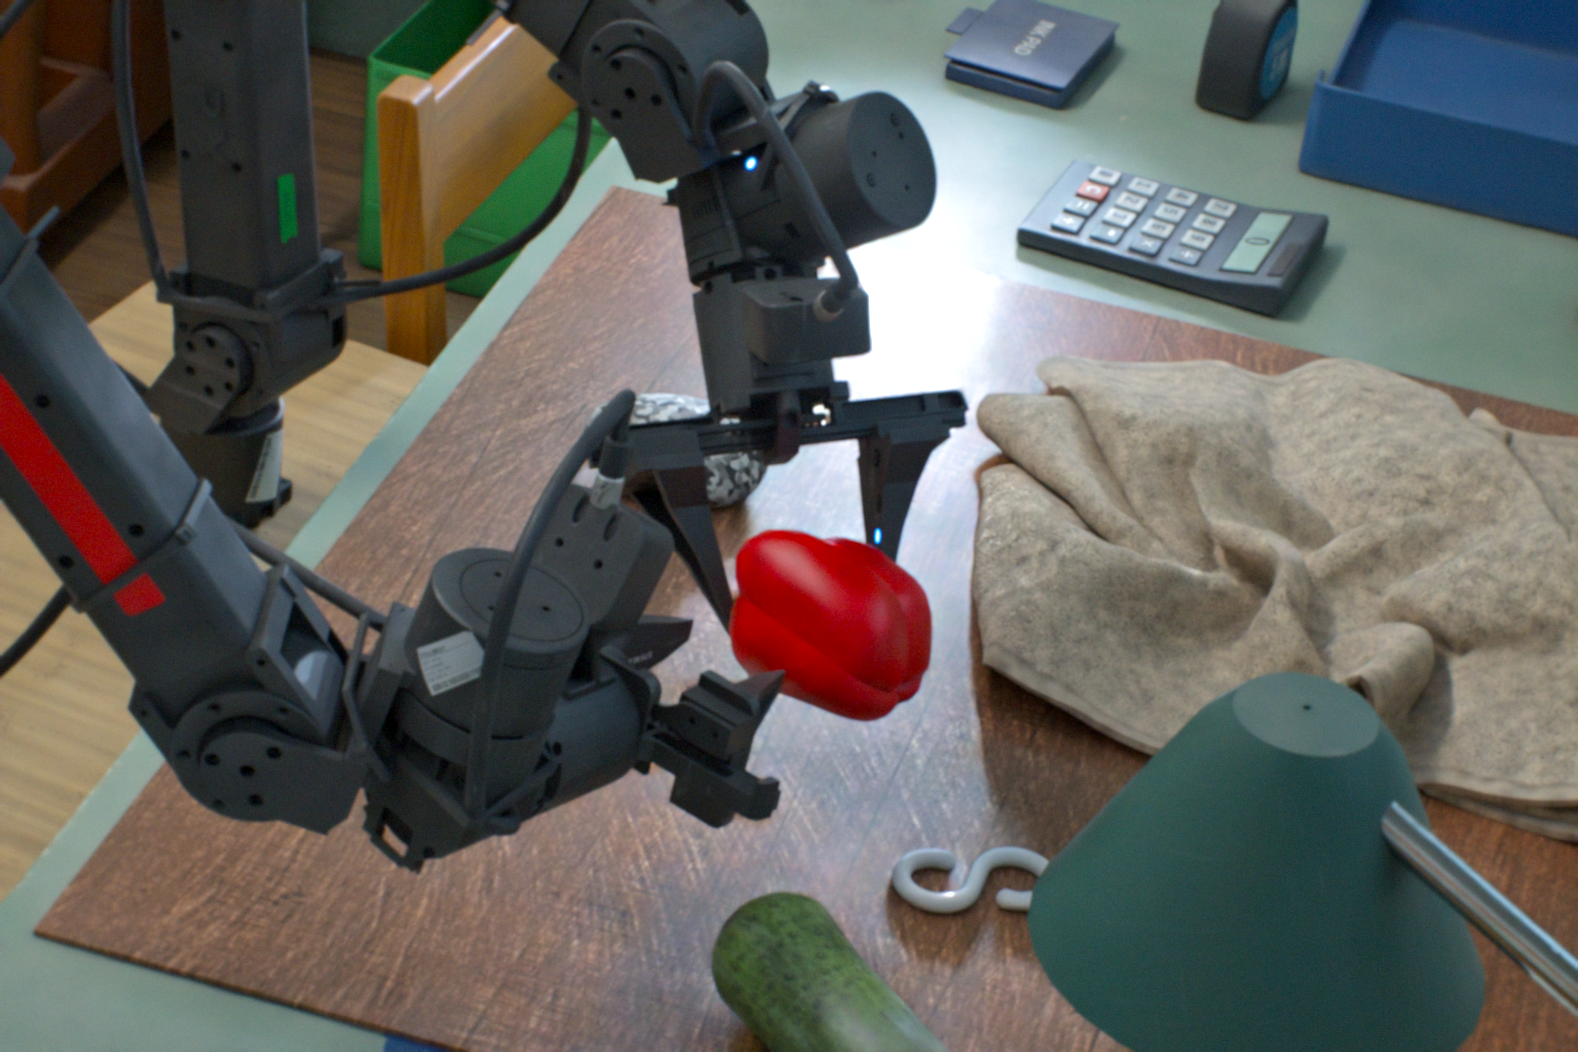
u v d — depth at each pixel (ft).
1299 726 3.301
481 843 5.219
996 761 5.533
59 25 11.848
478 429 6.154
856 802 5.405
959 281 6.789
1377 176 7.309
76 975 4.902
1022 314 6.712
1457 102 7.697
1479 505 6.109
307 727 4.541
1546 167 7.199
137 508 4.398
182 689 4.544
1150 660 5.761
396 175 6.558
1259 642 5.748
